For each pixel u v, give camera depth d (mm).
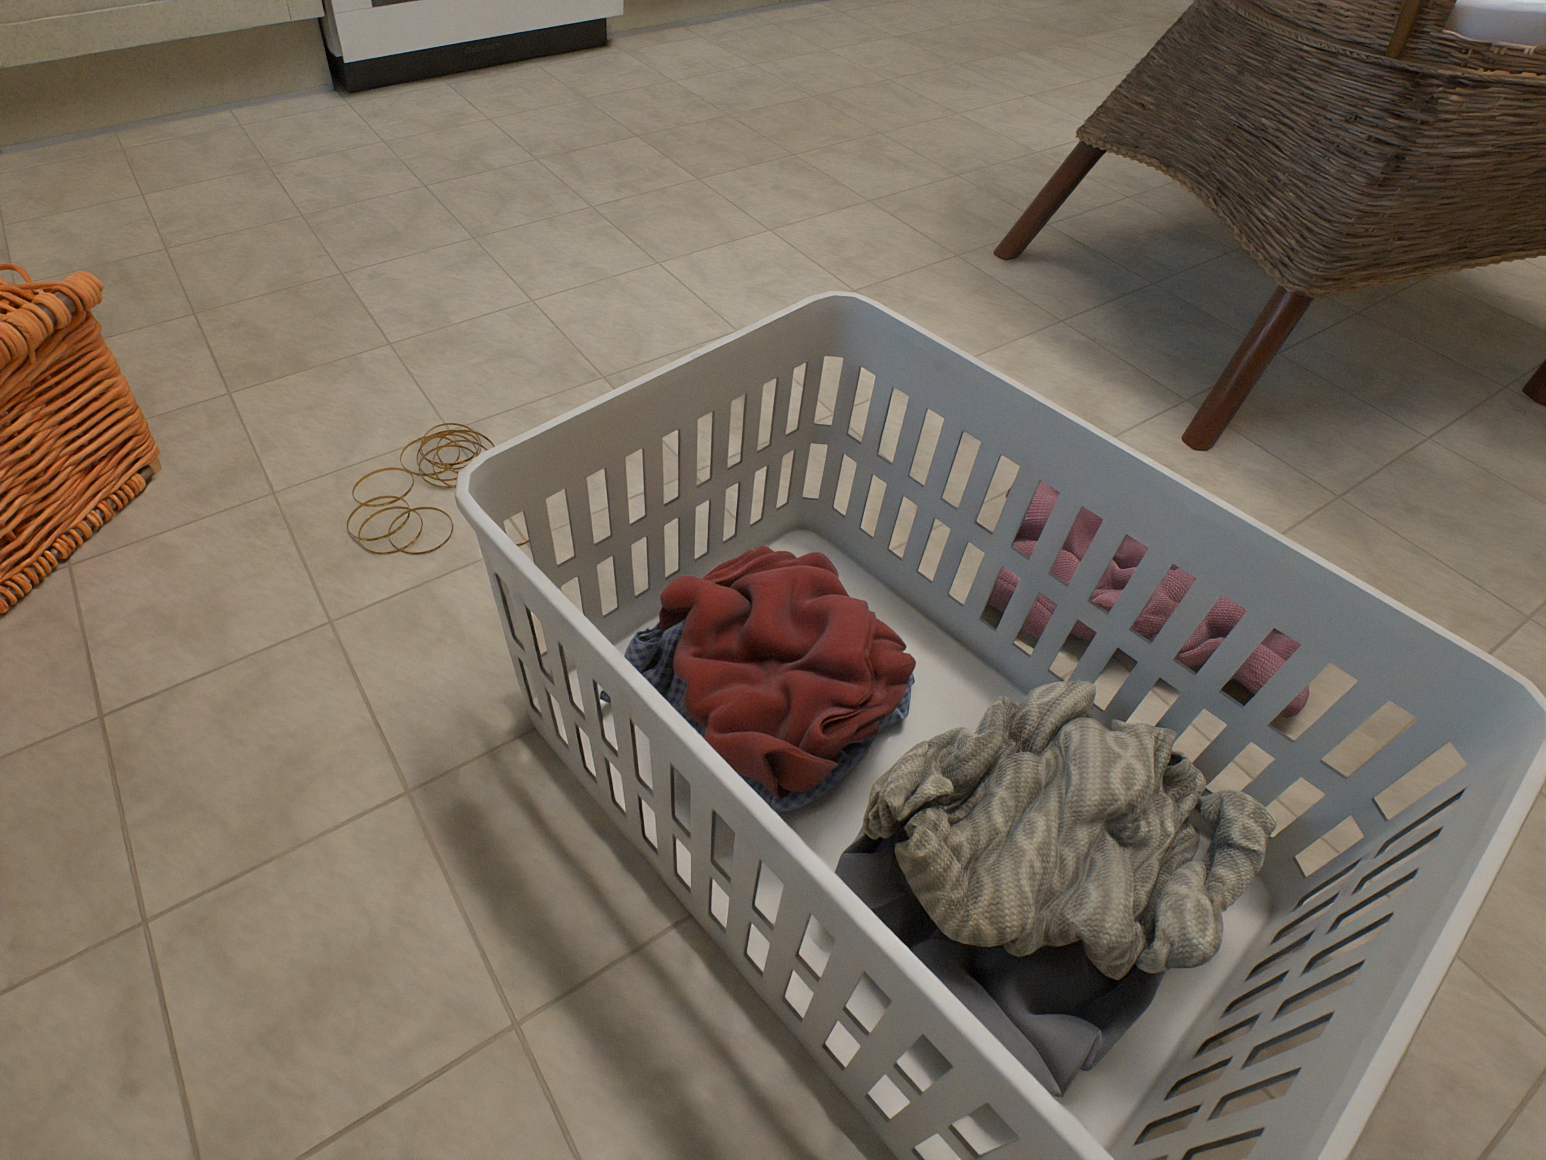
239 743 748
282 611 847
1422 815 542
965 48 2009
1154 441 1054
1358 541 946
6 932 635
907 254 1346
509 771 737
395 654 816
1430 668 528
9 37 1384
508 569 583
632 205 1433
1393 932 441
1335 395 1127
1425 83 855
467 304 1221
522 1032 601
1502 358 1197
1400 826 559
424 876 674
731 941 605
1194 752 763
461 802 717
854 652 652
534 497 654
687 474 763
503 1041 597
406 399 1074
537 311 1213
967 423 724
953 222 1421
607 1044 597
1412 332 1236
